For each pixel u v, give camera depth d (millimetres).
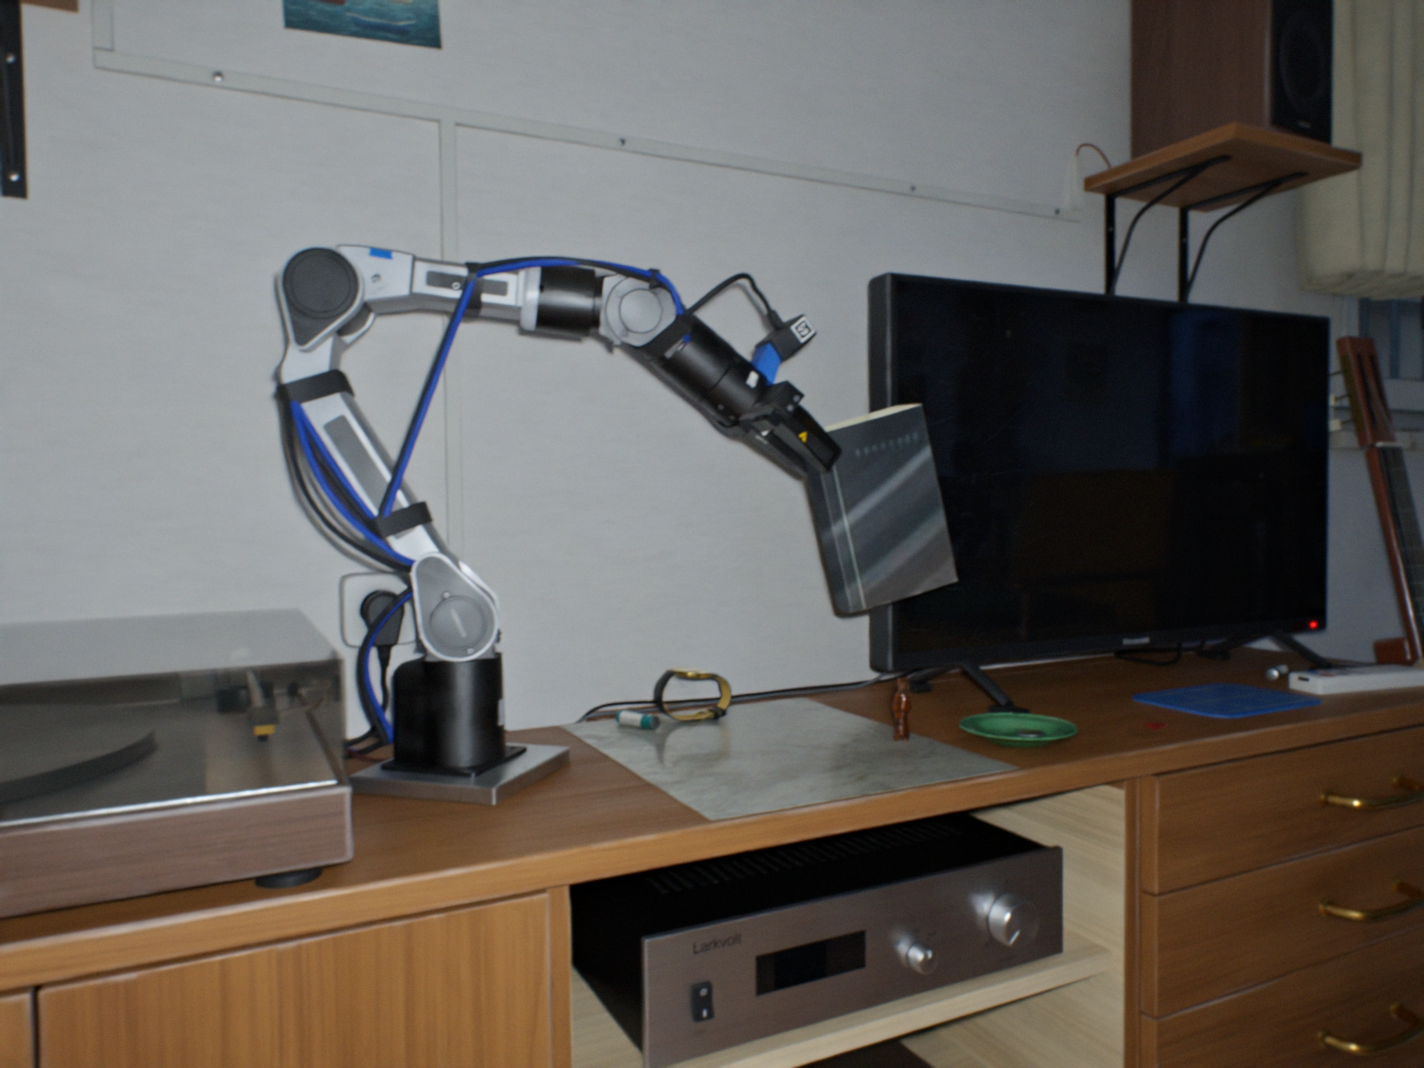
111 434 918
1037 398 1173
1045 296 1174
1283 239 1655
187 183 940
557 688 1116
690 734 1009
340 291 787
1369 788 1094
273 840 601
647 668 1164
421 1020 642
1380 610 1803
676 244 1166
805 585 1257
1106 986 977
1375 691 1198
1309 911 1053
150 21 924
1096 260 1467
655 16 1147
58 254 897
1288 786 1031
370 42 1010
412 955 639
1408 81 1464
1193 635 1294
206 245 949
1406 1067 1140
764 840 752
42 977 549
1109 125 1471
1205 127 1325
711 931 773
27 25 882
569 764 903
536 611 1103
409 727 844
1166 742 961
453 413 1047
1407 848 1130
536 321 848
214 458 957
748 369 892
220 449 959
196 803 586
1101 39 1460
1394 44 1469
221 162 953
